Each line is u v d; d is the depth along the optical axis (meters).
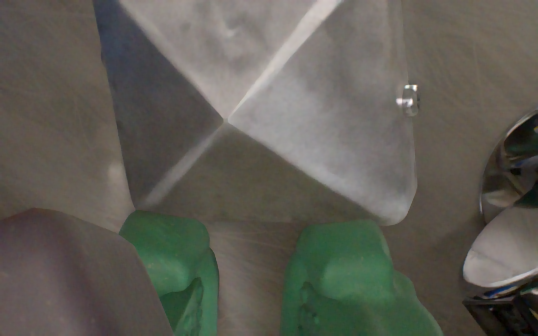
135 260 0.101
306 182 0.311
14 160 0.360
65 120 0.349
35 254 0.083
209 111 0.302
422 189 0.328
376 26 0.294
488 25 0.303
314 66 0.296
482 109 0.313
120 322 0.085
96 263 0.087
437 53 0.310
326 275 0.222
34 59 0.343
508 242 0.288
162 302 0.220
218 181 0.319
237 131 0.301
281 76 0.296
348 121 0.303
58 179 0.359
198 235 0.228
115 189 0.355
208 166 0.315
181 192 0.326
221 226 0.350
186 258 0.223
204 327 0.233
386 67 0.299
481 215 0.324
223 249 0.354
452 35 0.307
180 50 0.302
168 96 0.309
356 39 0.295
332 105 0.301
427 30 0.308
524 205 0.299
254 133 0.302
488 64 0.307
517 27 0.301
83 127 0.348
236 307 0.362
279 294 0.355
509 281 0.271
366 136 0.306
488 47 0.305
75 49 0.338
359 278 0.224
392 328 0.219
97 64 0.338
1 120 0.355
